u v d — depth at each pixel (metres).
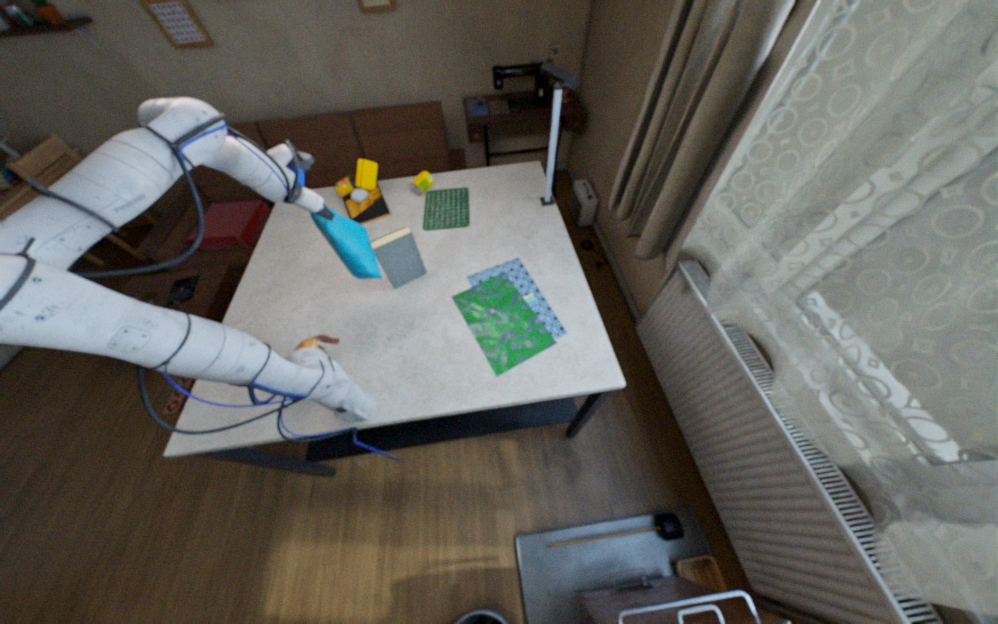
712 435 1.298
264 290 1.213
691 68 0.886
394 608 1.328
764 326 1.074
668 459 1.598
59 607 1.386
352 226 0.831
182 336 0.433
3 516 1.603
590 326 1.047
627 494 1.520
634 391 1.806
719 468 1.276
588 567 1.369
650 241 1.223
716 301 1.112
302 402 0.946
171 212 2.072
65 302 0.332
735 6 0.717
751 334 1.173
